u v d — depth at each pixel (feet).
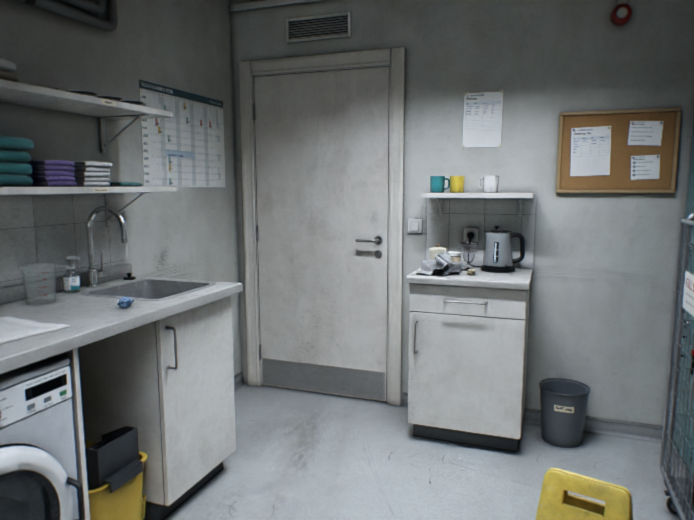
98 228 8.441
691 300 6.585
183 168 10.354
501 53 9.897
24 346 5.108
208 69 10.957
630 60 9.222
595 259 9.806
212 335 8.048
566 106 9.646
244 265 12.297
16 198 7.130
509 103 9.960
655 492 8.173
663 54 9.050
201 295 7.449
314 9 10.979
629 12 8.958
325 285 11.665
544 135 9.829
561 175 9.764
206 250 11.176
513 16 9.750
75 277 7.629
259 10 11.384
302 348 12.051
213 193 11.314
